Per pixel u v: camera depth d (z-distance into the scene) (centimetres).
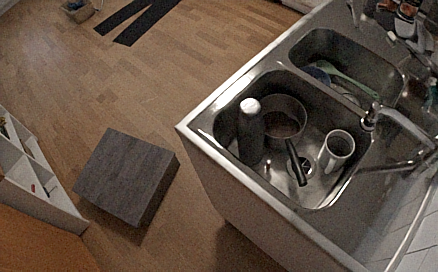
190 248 136.3
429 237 38.0
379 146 57.4
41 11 293.0
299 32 78.2
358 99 81.6
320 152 70.9
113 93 194.7
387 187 52.5
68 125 185.8
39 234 96.9
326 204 56.1
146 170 144.6
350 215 51.0
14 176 122.9
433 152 49.5
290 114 81.3
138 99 188.6
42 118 193.5
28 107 202.8
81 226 141.9
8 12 326.2
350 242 48.3
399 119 44.0
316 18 81.2
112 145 154.8
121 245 140.0
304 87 71.1
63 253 103.6
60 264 92.6
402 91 64.1
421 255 36.3
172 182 155.7
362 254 46.6
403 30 75.7
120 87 196.7
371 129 47.8
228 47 203.6
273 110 82.6
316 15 82.0
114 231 144.4
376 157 56.3
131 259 135.7
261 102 76.6
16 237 77.5
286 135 77.9
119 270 132.9
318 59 90.0
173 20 229.5
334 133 67.9
